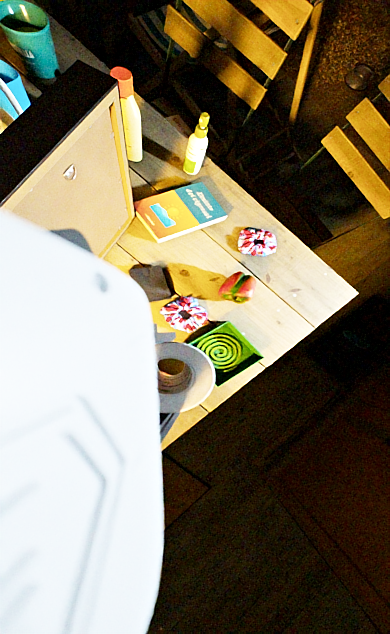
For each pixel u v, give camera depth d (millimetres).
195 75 1429
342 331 1420
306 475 1077
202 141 445
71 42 517
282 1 526
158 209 490
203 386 102
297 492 1033
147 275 482
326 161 1540
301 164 1502
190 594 1125
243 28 596
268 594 1189
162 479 1145
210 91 1437
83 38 1067
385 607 621
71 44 517
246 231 531
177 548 1135
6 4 418
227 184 550
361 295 1479
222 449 1223
